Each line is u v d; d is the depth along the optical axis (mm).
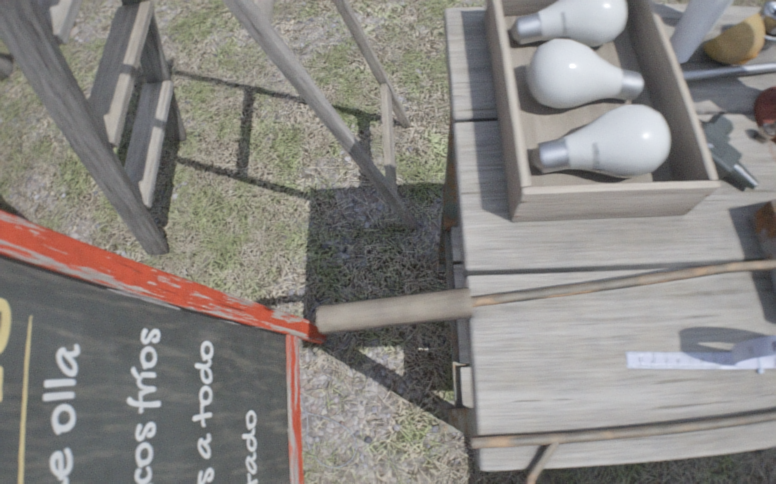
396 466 1014
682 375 325
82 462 468
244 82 1469
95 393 508
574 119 406
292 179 1314
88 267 532
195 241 1267
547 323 349
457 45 459
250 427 778
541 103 397
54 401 456
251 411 791
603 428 317
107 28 1640
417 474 1004
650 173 380
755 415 299
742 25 380
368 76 1437
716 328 335
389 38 1491
